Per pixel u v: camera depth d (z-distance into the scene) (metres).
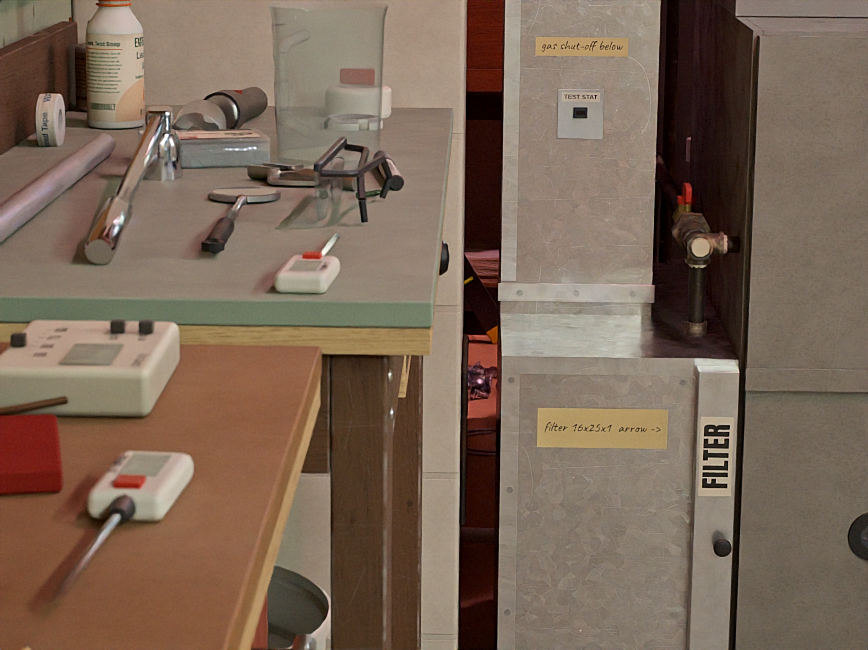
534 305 2.977
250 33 2.559
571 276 2.968
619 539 2.788
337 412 1.485
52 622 0.849
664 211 3.810
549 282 2.970
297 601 1.798
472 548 3.702
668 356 2.744
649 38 2.897
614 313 2.977
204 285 1.481
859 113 2.641
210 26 2.558
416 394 2.400
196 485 1.028
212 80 2.572
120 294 1.450
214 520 0.976
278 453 1.082
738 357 2.746
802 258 2.680
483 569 3.596
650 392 2.746
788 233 2.673
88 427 1.126
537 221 2.953
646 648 2.818
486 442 4.347
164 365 1.192
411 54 2.560
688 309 2.771
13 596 0.877
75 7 2.557
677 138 3.827
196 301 1.440
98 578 0.899
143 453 1.027
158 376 1.170
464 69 2.653
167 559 0.923
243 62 2.566
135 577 0.901
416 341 1.444
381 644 1.520
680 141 3.826
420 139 2.196
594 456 2.766
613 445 2.761
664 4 3.792
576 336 2.849
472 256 5.270
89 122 2.259
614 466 2.768
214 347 1.303
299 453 1.167
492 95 5.135
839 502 2.744
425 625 2.709
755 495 2.744
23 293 1.450
